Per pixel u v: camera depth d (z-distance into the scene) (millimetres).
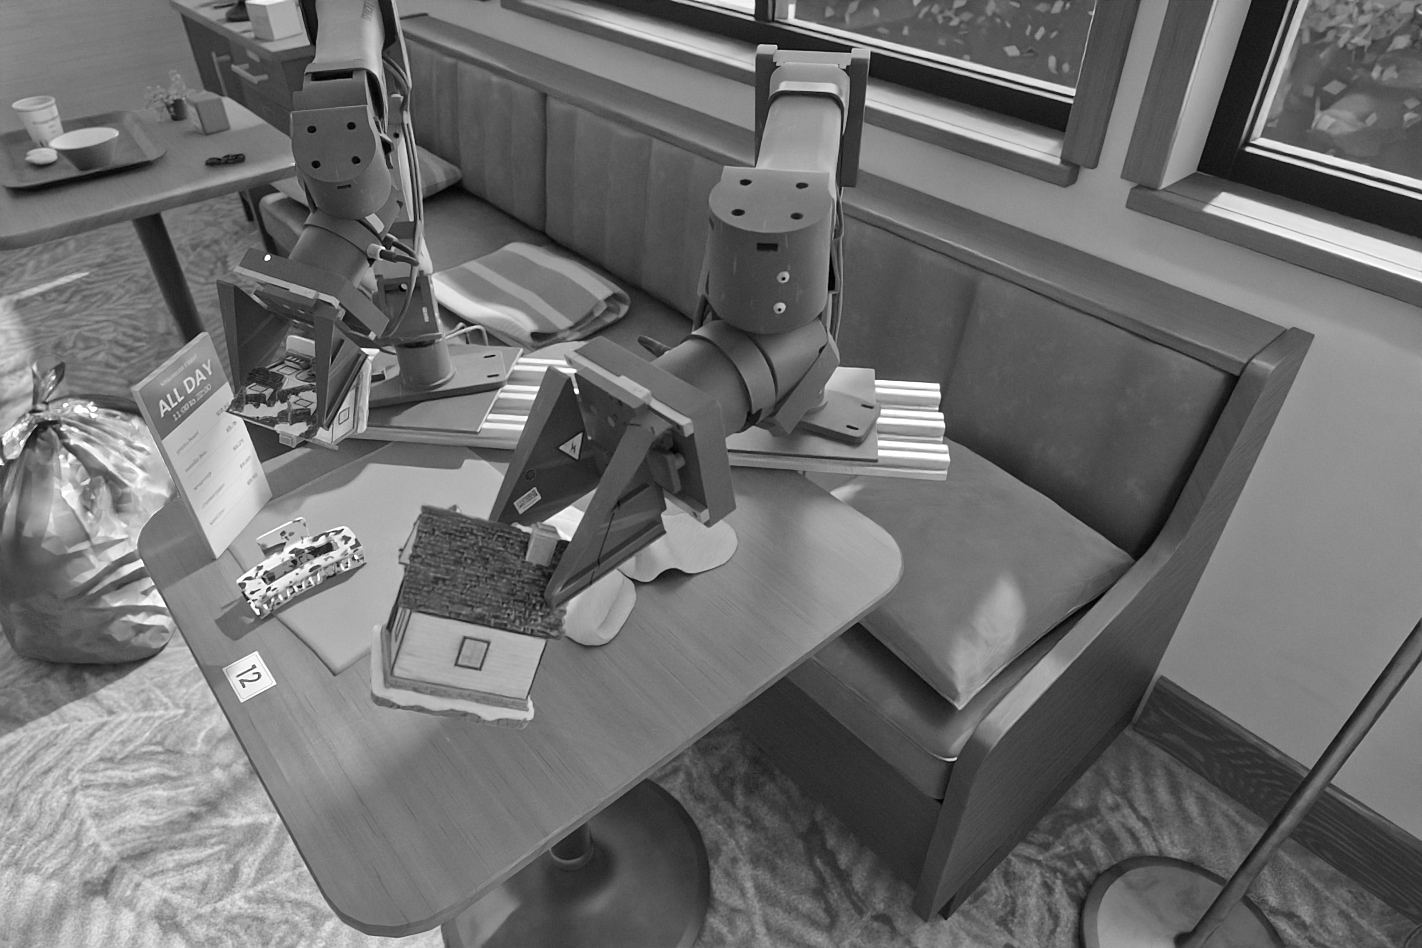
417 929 647
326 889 662
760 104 710
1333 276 1074
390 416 1070
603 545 447
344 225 722
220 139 1948
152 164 1834
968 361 1383
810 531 965
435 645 422
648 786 1539
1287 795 1443
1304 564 1281
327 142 663
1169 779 1560
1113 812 1512
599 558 449
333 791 725
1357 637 1264
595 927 1342
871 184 1535
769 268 436
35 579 1602
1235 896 1189
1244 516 1321
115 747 1612
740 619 869
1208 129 1229
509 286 1948
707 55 1739
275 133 1974
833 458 1010
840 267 848
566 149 2015
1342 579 1247
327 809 713
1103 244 1314
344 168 661
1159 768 1577
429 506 430
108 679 1731
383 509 994
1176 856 1450
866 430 1030
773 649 840
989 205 1432
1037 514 1246
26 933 1352
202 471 895
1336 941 1340
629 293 2002
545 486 483
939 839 1160
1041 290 1268
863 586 902
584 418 488
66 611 1642
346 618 869
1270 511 1287
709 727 782
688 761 1594
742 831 1490
